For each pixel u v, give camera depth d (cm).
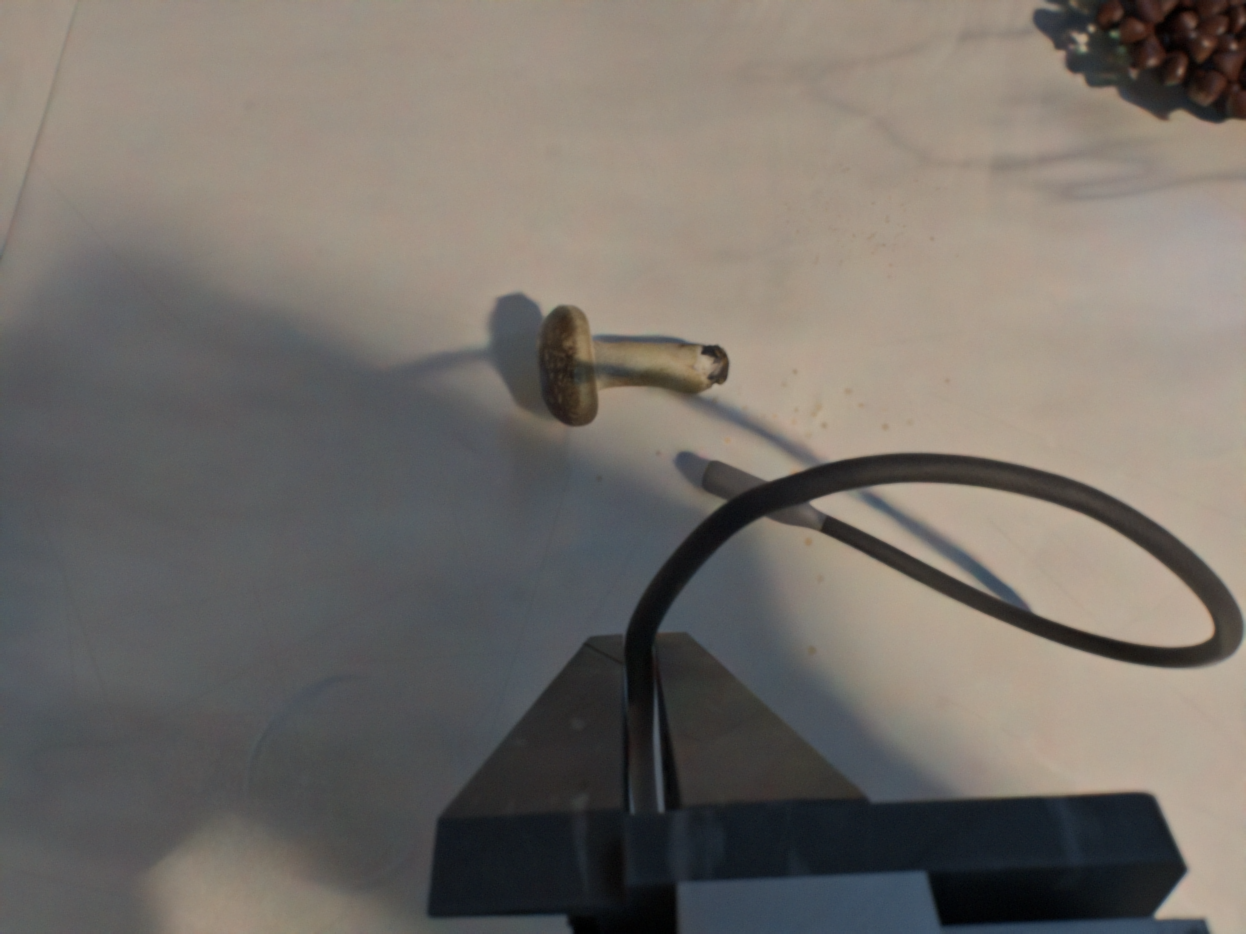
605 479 31.4
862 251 33.3
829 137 35.0
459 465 32.1
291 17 39.4
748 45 36.7
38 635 31.5
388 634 30.3
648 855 9.3
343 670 30.1
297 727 29.6
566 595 30.2
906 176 34.1
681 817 9.5
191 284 35.5
